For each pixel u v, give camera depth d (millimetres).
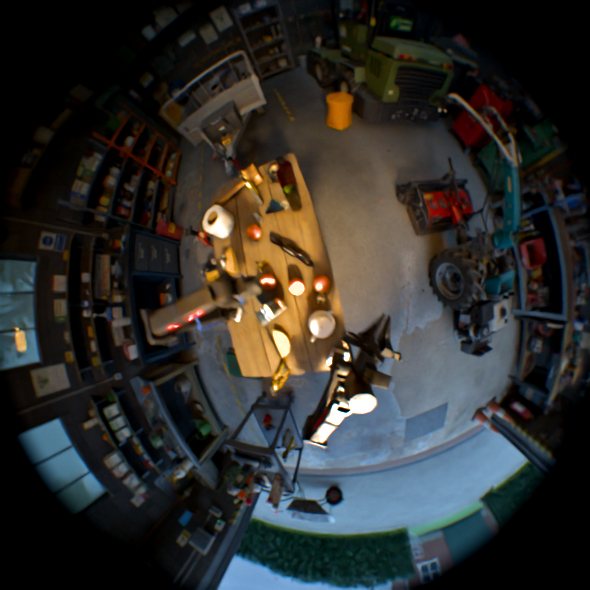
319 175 1341
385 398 1201
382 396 1211
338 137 1258
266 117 1501
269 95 1491
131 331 984
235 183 688
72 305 519
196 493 786
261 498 1758
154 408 1029
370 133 1150
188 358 1883
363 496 1162
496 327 485
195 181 1836
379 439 1188
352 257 1292
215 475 1088
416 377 1117
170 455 960
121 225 1189
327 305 580
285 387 1477
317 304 590
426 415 1041
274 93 1465
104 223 850
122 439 509
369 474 1179
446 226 954
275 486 566
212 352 1727
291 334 619
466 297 642
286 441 1000
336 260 1329
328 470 1343
